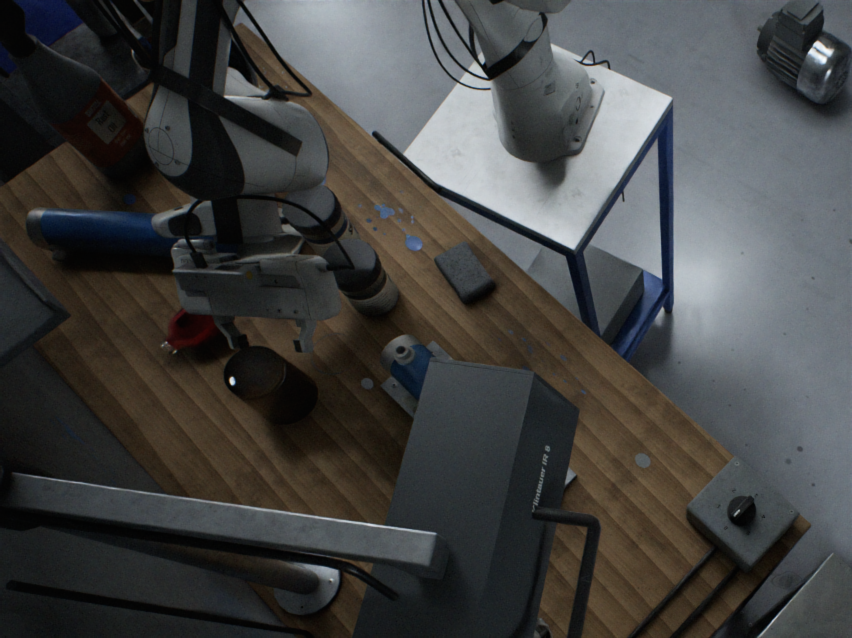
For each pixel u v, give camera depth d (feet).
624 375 3.423
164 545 2.199
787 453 6.420
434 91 7.612
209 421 3.353
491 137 4.372
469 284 3.496
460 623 1.804
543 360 3.446
